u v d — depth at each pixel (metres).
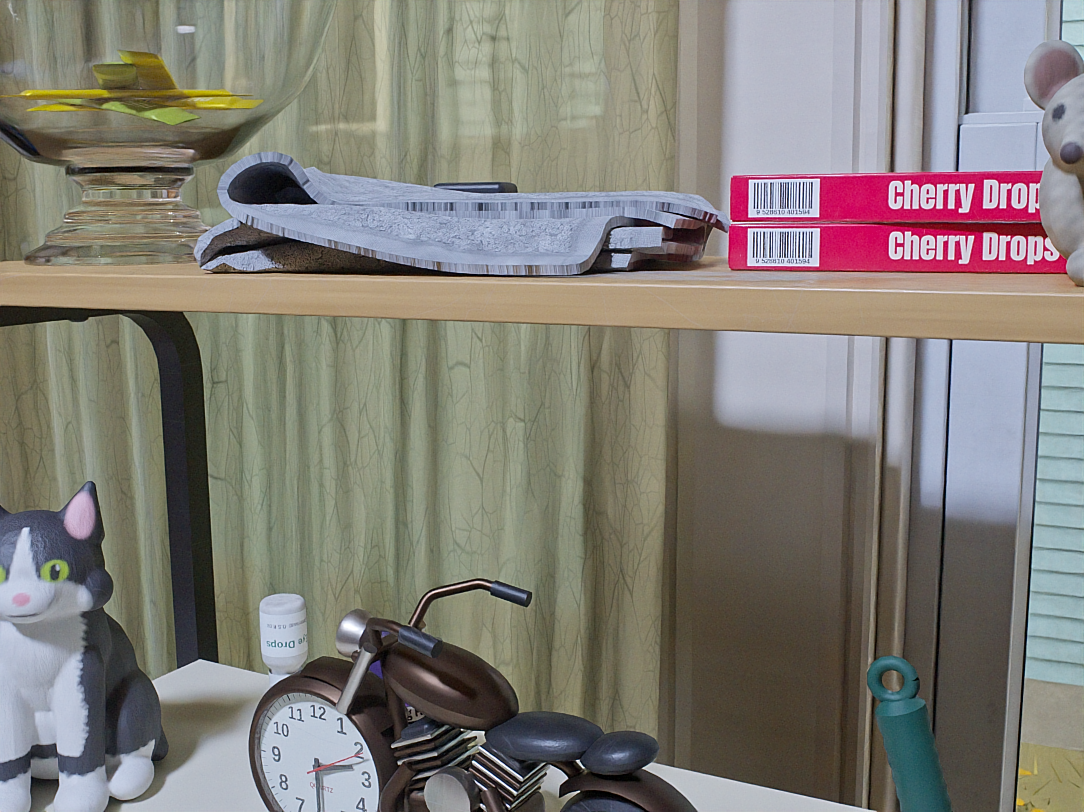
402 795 0.500
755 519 0.780
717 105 0.754
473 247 0.459
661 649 0.826
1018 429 0.764
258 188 0.535
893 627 0.774
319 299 0.464
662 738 0.835
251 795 0.577
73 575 0.546
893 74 0.728
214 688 0.709
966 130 0.753
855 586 0.758
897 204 0.453
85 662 0.557
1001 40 0.768
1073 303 0.344
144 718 0.583
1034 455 0.773
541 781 0.483
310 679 0.510
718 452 0.785
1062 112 0.365
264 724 0.530
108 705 0.576
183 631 0.826
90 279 0.517
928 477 0.787
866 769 0.784
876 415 0.740
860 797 0.778
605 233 0.459
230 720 0.664
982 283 0.389
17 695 0.552
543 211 0.493
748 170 0.751
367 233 0.466
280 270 0.498
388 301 0.449
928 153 0.759
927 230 0.453
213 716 0.669
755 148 0.747
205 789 0.583
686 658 0.813
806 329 0.380
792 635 0.780
